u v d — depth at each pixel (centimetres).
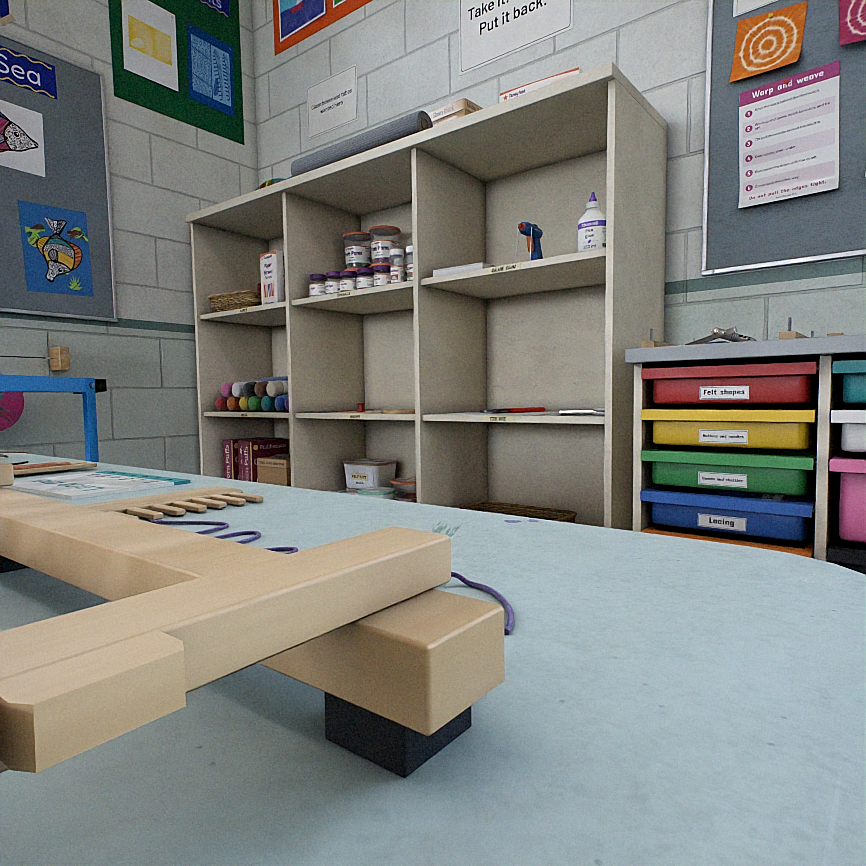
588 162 181.7
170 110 246.4
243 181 273.8
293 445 217.1
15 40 203.6
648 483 135.0
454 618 12.7
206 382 254.2
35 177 208.9
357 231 239.0
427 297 181.2
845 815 11.1
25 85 206.1
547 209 190.7
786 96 150.0
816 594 23.0
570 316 188.0
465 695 12.3
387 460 231.7
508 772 12.4
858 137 141.9
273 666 14.3
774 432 115.9
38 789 12.1
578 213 184.5
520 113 154.8
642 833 10.7
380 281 195.4
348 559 12.9
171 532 21.2
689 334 168.0
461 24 207.5
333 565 12.4
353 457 240.9
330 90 247.8
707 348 117.7
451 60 211.0
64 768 12.8
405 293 192.4
